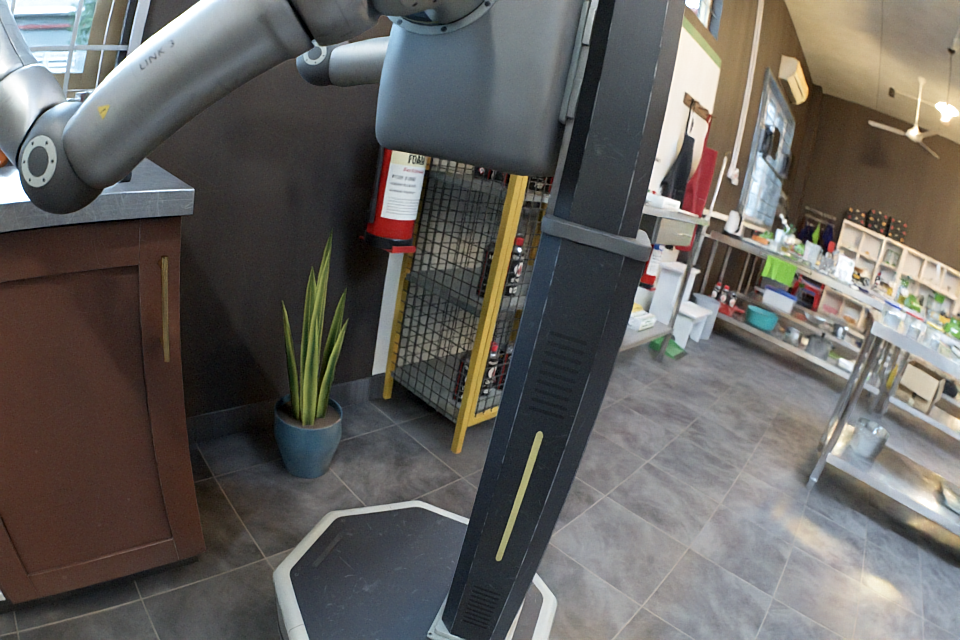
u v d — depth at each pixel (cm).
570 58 44.2
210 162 110.4
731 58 318.5
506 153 43.1
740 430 223.4
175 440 77.5
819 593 118.3
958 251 509.0
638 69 41.8
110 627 70.9
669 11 39.0
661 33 39.9
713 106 319.9
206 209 115.0
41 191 26.7
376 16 33.1
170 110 29.0
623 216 46.8
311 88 121.7
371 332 175.4
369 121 139.9
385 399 189.9
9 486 53.5
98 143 27.1
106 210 53.6
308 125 126.4
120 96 26.2
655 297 335.8
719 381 281.6
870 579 123.1
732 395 264.6
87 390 62.4
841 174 646.8
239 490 124.8
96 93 25.8
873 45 372.4
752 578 125.7
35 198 27.1
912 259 576.1
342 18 29.0
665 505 158.2
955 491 145.9
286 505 125.0
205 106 31.5
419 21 38.2
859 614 107.5
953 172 490.2
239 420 146.9
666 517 151.8
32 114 24.9
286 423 127.8
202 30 26.2
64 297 55.1
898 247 592.4
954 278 520.6
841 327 443.7
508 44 37.7
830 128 642.4
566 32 38.8
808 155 656.4
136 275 63.4
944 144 491.4
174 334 71.2
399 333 178.9
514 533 60.0
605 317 48.9
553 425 54.0
